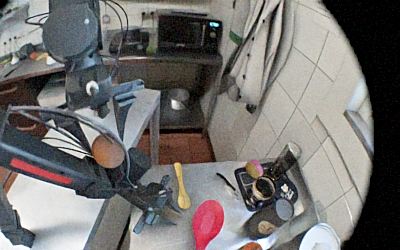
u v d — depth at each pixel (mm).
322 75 433
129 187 407
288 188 523
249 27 612
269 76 750
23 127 1586
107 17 1381
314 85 485
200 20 1142
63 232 433
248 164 610
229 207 552
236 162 668
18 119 1493
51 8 172
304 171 565
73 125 246
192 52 1303
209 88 1753
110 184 360
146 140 1897
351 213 297
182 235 493
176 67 1947
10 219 270
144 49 1259
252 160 599
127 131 696
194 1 1372
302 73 539
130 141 665
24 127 1588
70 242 417
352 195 309
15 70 1199
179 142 1898
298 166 587
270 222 403
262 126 887
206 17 1164
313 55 454
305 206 519
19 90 1247
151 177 617
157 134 1057
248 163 608
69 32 150
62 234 428
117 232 1062
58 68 1158
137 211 537
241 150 1149
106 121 727
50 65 1178
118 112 277
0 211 237
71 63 216
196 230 494
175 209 461
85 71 185
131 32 1248
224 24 1203
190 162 1745
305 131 563
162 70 1967
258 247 412
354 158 313
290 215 379
